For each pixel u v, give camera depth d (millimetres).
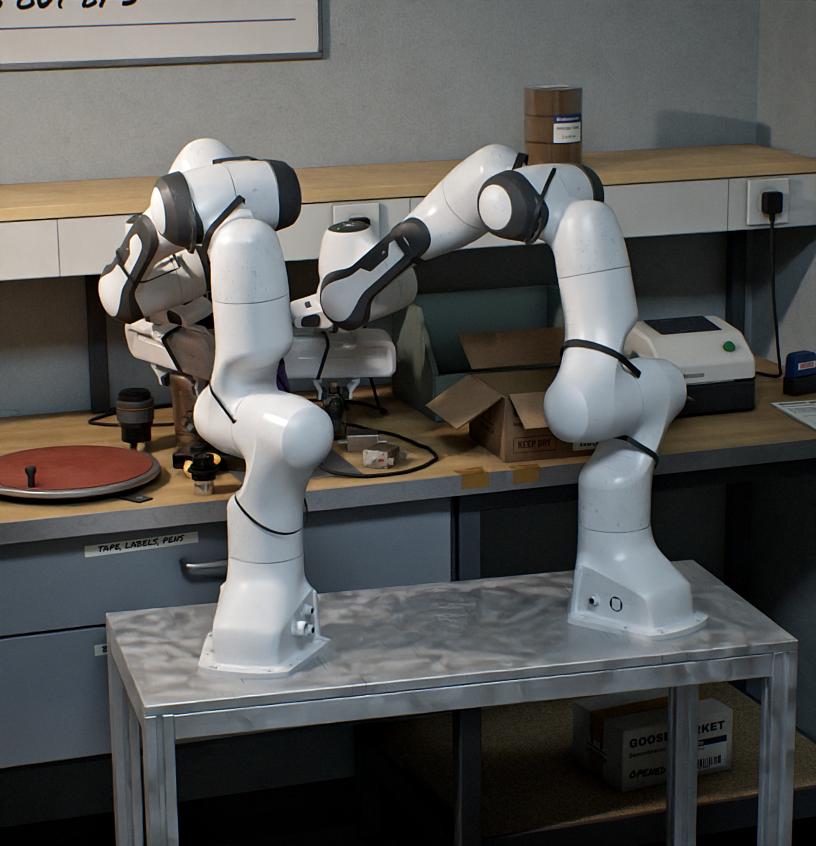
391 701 3212
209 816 4432
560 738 4365
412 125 4256
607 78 4368
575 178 3447
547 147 4101
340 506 3619
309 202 3895
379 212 3946
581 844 3982
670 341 4052
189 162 3306
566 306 3388
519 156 3499
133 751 3533
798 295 4401
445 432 3959
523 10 4279
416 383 4105
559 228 3380
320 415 3201
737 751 4292
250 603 3261
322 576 3684
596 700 4227
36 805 4309
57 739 3593
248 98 4138
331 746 4491
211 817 4434
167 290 3585
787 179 4191
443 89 4261
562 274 3383
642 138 4422
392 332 4207
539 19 4294
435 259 4333
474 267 4363
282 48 4126
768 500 4595
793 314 4427
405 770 4555
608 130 4393
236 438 3247
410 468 3701
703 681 3333
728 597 3553
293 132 4181
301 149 4194
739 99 4473
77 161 4058
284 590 3282
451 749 4316
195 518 3541
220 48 4087
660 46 4390
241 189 3221
